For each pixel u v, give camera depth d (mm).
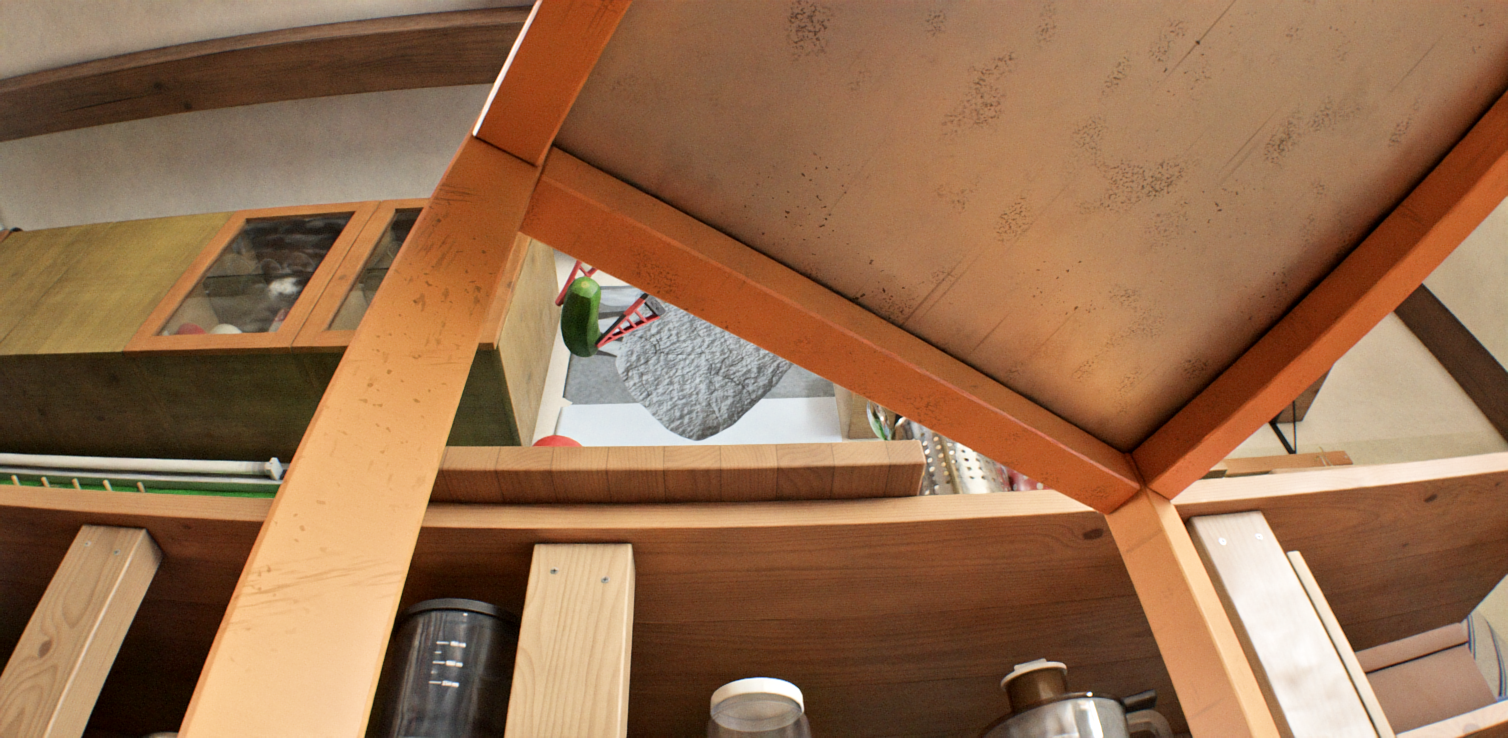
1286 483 746
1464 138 338
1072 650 902
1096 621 861
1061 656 909
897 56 321
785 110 336
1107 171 358
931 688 937
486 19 1716
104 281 1536
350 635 149
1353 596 896
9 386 1411
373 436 186
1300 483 746
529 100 295
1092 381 445
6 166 1910
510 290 1498
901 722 996
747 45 317
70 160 1930
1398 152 349
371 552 165
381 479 179
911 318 411
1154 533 440
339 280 1524
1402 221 362
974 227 377
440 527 701
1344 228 380
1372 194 366
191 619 810
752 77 326
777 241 378
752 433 1682
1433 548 844
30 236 1712
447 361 218
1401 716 607
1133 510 460
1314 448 1659
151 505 696
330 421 181
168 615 806
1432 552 851
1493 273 1692
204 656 866
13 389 1417
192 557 731
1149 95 333
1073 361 434
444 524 702
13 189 1962
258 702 129
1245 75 325
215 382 1432
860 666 888
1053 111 338
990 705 982
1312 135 344
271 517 156
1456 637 650
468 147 297
